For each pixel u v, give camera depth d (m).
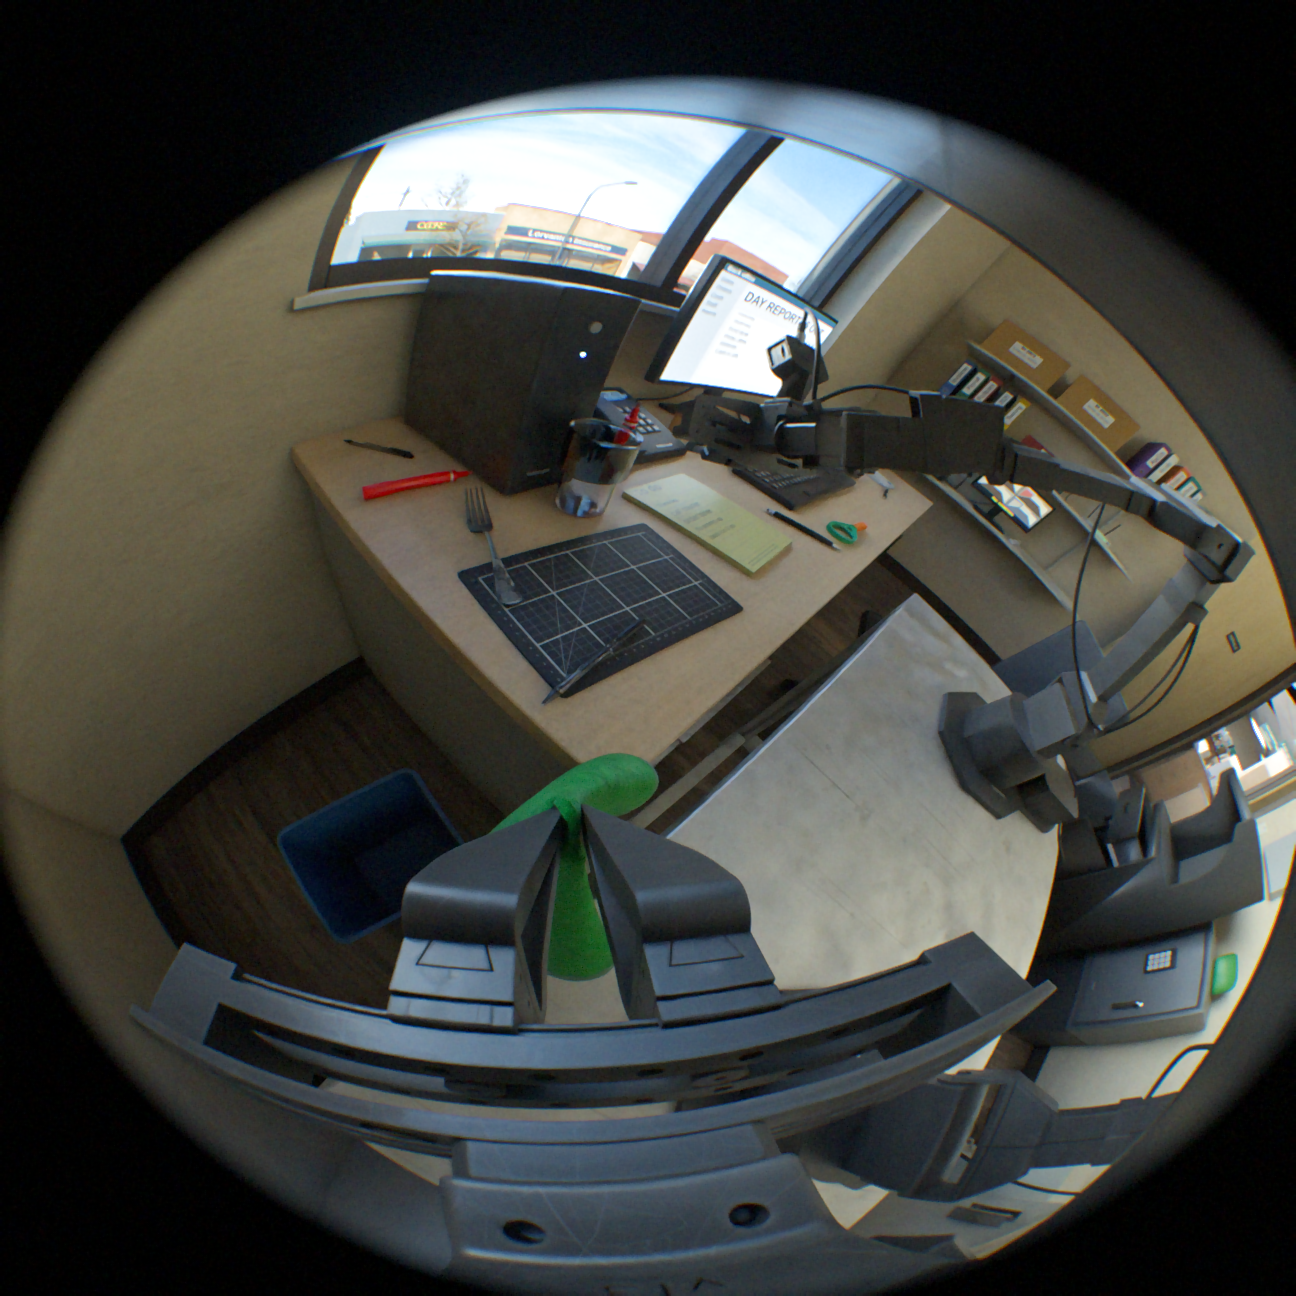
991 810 0.432
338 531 0.423
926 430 0.207
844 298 0.873
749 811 0.313
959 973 0.054
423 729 0.836
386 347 0.314
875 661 0.489
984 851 0.395
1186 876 0.829
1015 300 0.878
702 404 0.265
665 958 0.058
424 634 0.407
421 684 0.565
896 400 1.725
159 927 0.272
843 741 0.393
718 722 1.294
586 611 0.373
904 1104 0.121
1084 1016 0.749
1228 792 0.777
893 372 1.598
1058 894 1.094
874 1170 0.086
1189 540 0.151
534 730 0.312
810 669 1.603
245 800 0.621
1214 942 0.513
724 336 0.564
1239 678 1.133
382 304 0.238
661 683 0.366
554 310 0.222
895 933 0.298
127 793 0.322
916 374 1.549
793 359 0.239
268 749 0.708
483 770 0.661
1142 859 0.827
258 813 0.626
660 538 0.477
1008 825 0.439
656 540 0.471
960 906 0.340
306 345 0.214
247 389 0.199
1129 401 0.906
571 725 0.312
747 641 0.439
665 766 1.144
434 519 0.365
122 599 0.211
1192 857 0.894
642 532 0.470
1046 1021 0.882
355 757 0.813
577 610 0.370
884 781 0.387
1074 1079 0.620
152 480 0.162
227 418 0.208
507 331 0.255
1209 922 0.563
